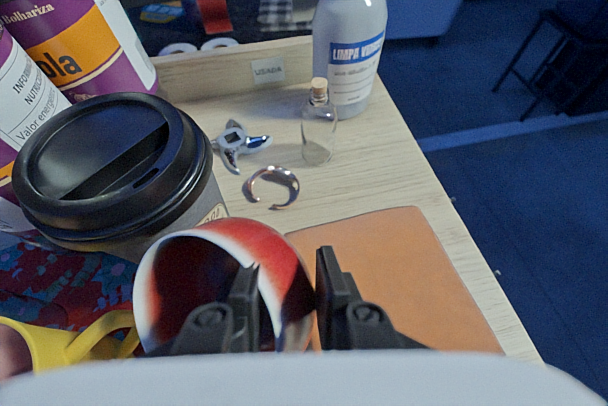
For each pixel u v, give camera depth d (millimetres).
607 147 1435
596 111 1545
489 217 1239
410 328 220
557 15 1274
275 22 696
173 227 147
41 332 155
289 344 104
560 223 1217
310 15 530
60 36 199
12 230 192
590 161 1389
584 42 1158
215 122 366
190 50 606
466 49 1910
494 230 1206
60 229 123
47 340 153
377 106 375
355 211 291
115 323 158
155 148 151
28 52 200
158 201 129
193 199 141
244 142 328
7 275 263
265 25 690
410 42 1971
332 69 298
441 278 245
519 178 1345
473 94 1668
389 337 69
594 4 1077
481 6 2214
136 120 148
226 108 380
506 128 1517
